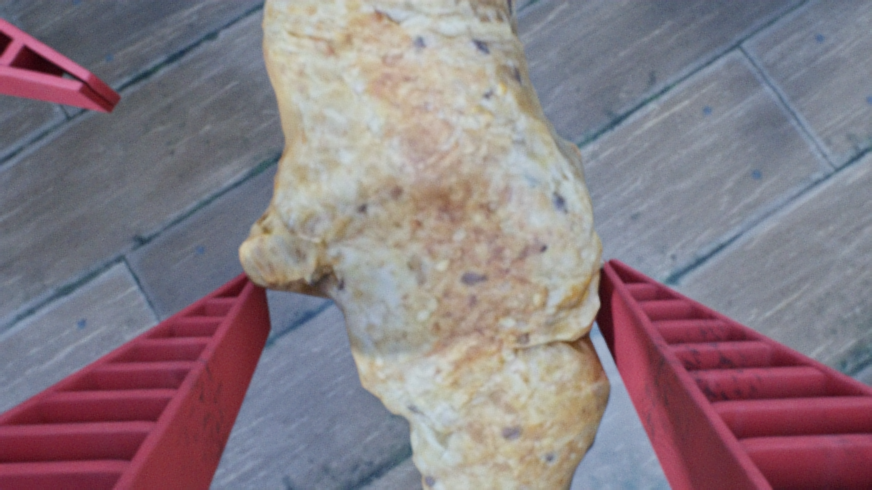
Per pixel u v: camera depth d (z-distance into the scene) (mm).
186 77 284
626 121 270
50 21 292
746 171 264
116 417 94
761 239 259
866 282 254
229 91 282
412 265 114
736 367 101
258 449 255
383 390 121
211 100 282
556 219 110
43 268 273
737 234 259
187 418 93
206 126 280
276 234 117
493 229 111
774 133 266
